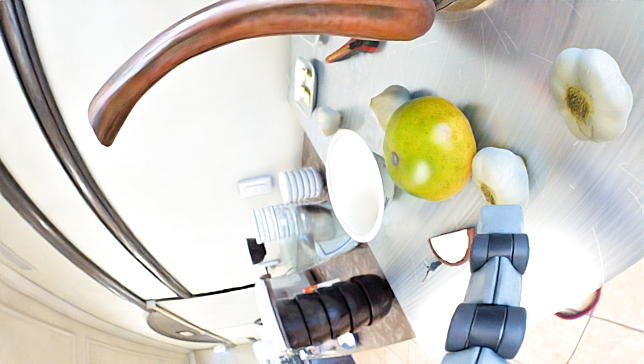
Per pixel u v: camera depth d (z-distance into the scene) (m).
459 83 0.145
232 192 0.844
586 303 0.341
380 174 0.205
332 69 0.347
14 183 0.281
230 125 0.646
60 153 0.369
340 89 0.339
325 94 0.395
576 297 0.064
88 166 0.480
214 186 0.789
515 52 0.088
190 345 2.982
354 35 0.069
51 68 0.224
